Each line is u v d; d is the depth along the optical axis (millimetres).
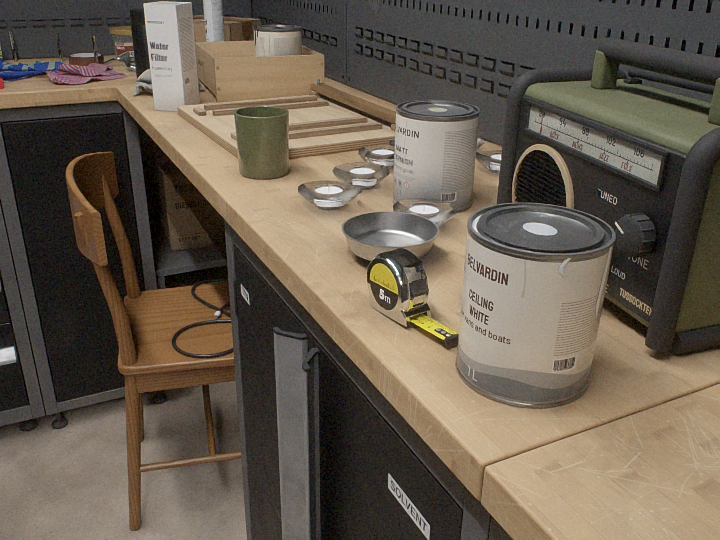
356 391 705
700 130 583
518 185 802
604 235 538
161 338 1601
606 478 476
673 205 576
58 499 1766
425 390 567
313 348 784
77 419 2061
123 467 1878
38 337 1880
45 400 1958
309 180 1064
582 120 672
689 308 606
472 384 568
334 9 1769
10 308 1817
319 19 1859
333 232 874
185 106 1438
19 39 2046
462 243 849
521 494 461
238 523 1704
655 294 601
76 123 1719
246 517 1288
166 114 1449
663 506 453
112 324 1962
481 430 521
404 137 915
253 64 1557
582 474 480
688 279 592
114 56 2155
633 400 560
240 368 1130
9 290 1799
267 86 1588
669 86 925
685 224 559
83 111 1715
